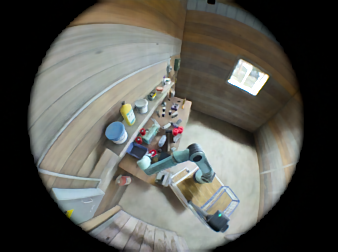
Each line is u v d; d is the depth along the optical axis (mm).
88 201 301
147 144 1055
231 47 1048
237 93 1734
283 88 814
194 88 2247
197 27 1022
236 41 897
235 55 1130
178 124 1306
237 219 687
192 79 2062
